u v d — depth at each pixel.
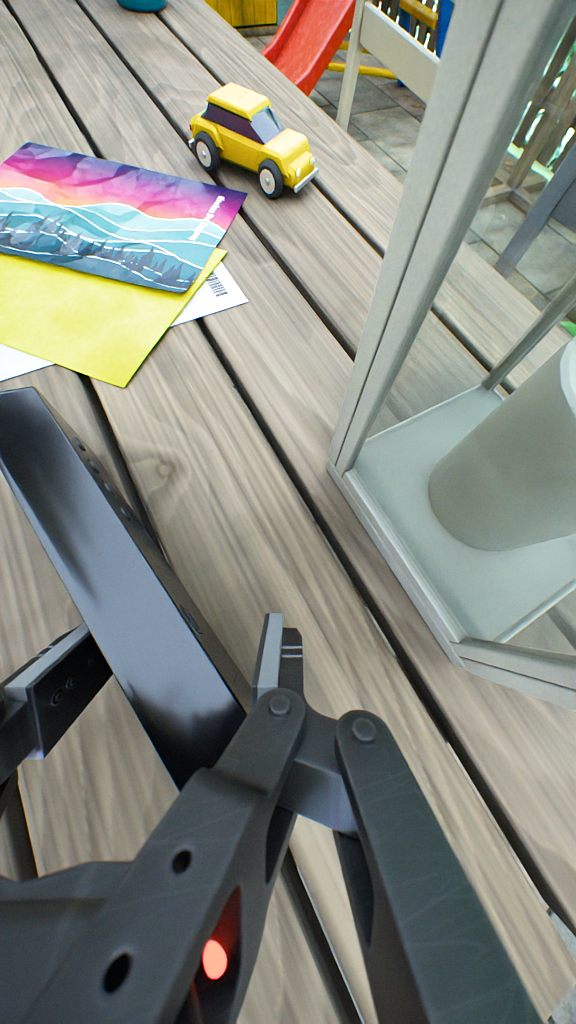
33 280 0.210
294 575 0.153
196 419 0.181
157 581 0.097
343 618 0.148
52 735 0.079
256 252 0.239
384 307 0.076
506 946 0.112
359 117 1.874
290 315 0.217
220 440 0.178
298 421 0.186
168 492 0.164
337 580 0.154
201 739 0.081
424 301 0.066
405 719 0.135
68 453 0.109
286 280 0.230
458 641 0.125
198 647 0.091
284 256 0.240
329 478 0.174
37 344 0.191
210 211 0.252
